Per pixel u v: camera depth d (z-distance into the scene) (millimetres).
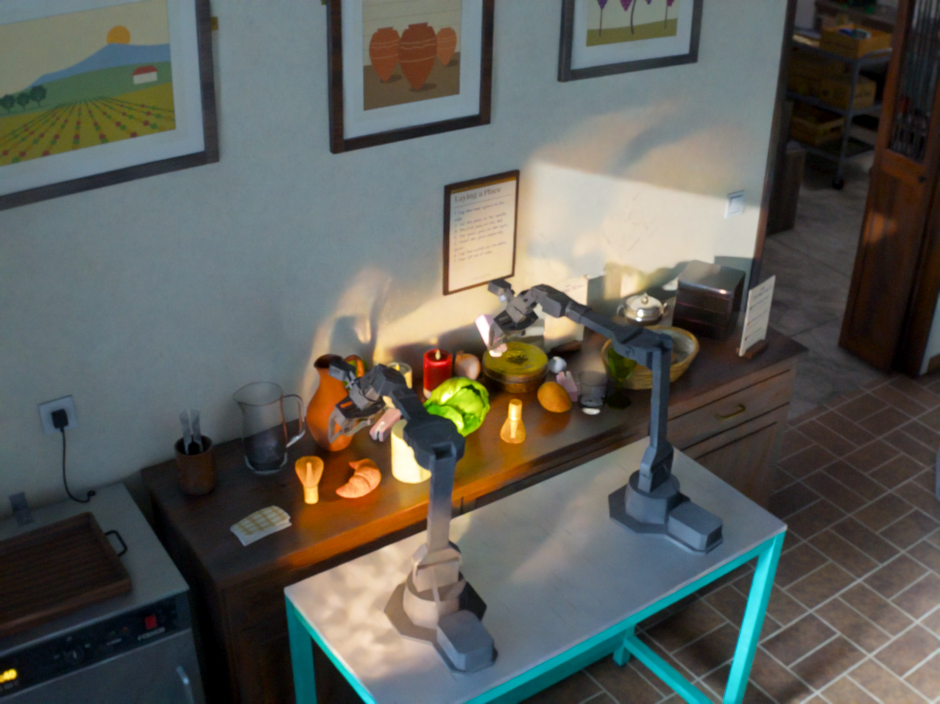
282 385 2804
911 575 3643
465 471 2669
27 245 2243
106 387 2506
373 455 2718
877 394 4705
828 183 7028
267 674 2523
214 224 2490
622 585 2364
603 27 2882
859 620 3450
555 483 2688
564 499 2632
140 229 2386
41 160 2172
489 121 2788
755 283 3769
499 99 2803
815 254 6008
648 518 2535
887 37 6664
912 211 4481
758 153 3494
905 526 3885
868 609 3496
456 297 3015
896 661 3278
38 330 2342
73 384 2451
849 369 4893
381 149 2665
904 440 4387
